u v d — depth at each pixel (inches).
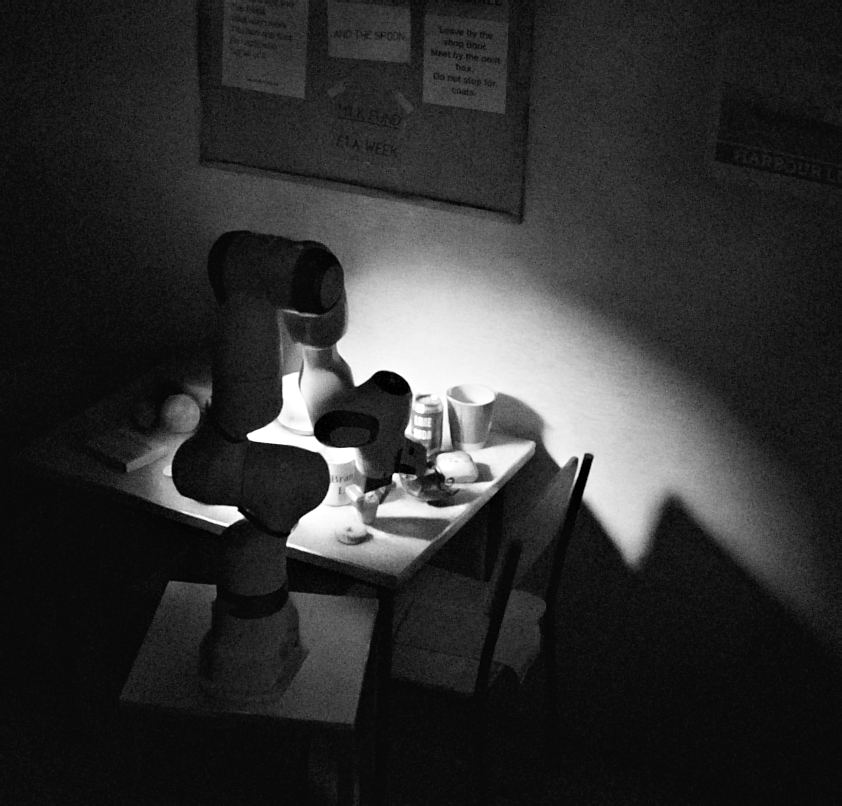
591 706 131.40
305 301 87.55
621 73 108.43
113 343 141.39
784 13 100.97
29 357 128.33
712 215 109.38
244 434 89.91
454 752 131.52
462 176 117.14
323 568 108.80
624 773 129.37
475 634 117.52
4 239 143.19
